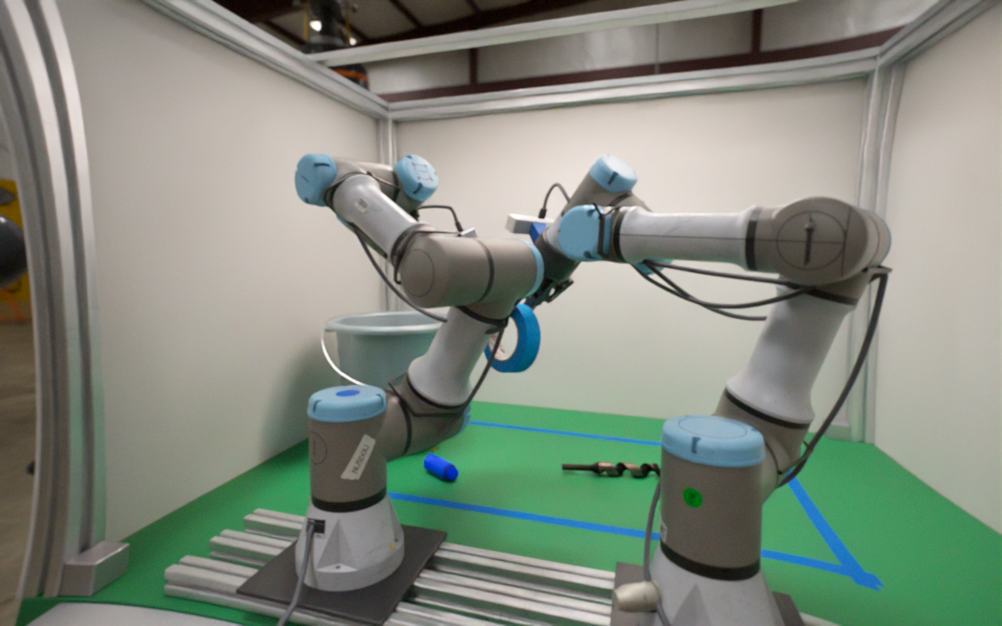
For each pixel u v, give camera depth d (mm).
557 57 12284
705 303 604
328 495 582
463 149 1372
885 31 10194
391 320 1228
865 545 735
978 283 809
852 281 491
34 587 661
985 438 810
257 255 986
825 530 763
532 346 820
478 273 525
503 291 570
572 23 918
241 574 612
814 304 505
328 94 1180
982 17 894
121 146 729
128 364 744
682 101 1201
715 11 866
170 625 585
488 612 569
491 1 12112
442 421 665
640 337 1268
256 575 597
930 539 772
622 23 910
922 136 962
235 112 926
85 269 648
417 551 645
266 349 1014
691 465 465
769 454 507
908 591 659
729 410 562
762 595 466
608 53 11928
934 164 921
